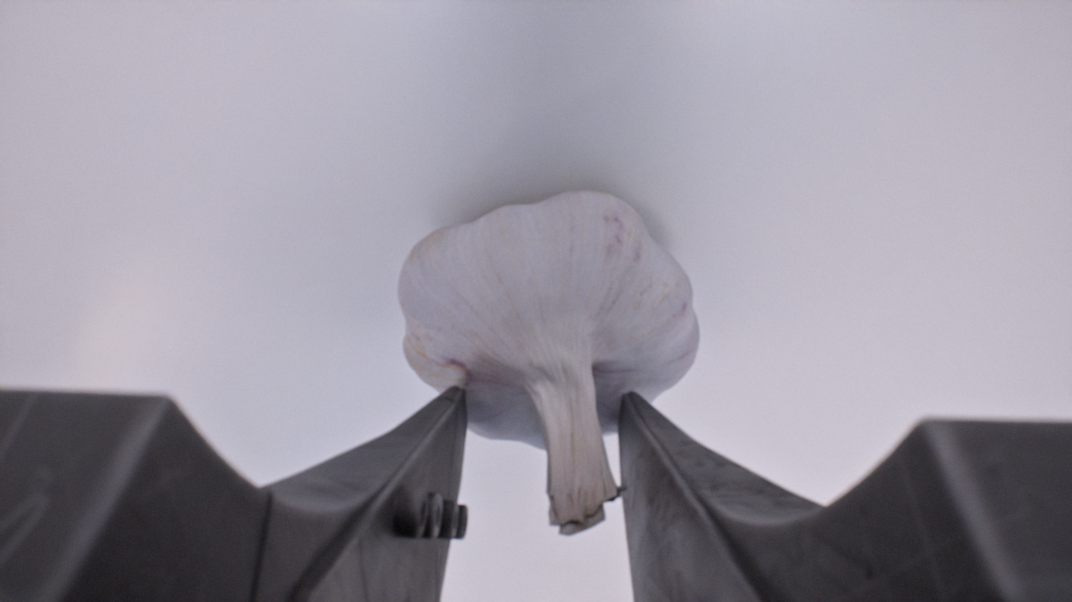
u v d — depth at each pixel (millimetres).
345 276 192
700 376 203
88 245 191
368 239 186
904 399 203
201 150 176
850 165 169
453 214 181
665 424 123
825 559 53
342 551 72
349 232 185
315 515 66
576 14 155
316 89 167
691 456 105
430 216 182
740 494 89
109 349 209
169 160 178
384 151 174
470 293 150
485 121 169
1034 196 171
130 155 178
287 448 225
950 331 191
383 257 188
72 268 195
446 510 121
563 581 250
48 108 172
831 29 154
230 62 165
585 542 240
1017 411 203
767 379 202
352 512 77
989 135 164
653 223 180
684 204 177
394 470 96
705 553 82
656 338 150
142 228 188
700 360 200
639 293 149
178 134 174
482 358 149
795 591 58
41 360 212
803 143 167
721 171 172
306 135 173
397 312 197
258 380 212
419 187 178
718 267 185
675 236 181
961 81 158
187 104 170
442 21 158
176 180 180
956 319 189
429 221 182
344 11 158
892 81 159
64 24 162
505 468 224
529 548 243
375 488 87
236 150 175
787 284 186
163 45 163
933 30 153
